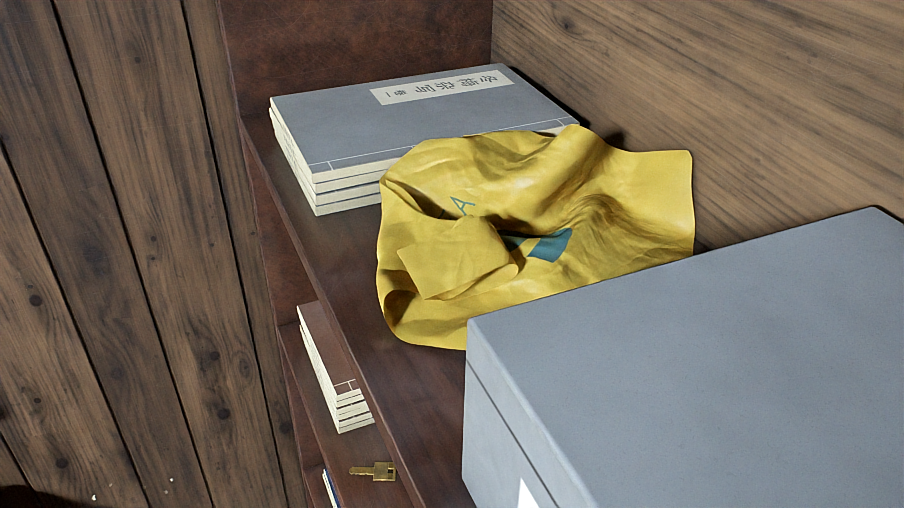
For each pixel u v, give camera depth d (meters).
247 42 0.725
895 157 0.409
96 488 1.239
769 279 0.346
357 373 0.465
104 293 1.037
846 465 0.257
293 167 0.657
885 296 0.337
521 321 0.318
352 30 0.764
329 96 0.700
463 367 0.461
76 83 0.865
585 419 0.273
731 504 0.243
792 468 0.256
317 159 0.595
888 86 0.403
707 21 0.518
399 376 0.453
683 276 0.347
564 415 0.274
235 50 0.724
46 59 0.837
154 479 1.285
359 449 0.785
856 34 0.413
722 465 0.256
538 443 0.273
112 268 1.020
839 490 0.248
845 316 0.325
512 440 0.300
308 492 1.170
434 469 0.396
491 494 0.345
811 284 0.344
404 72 0.818
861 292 0.339
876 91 0.410
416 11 0.783
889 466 0.257
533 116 0.670
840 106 0.434
